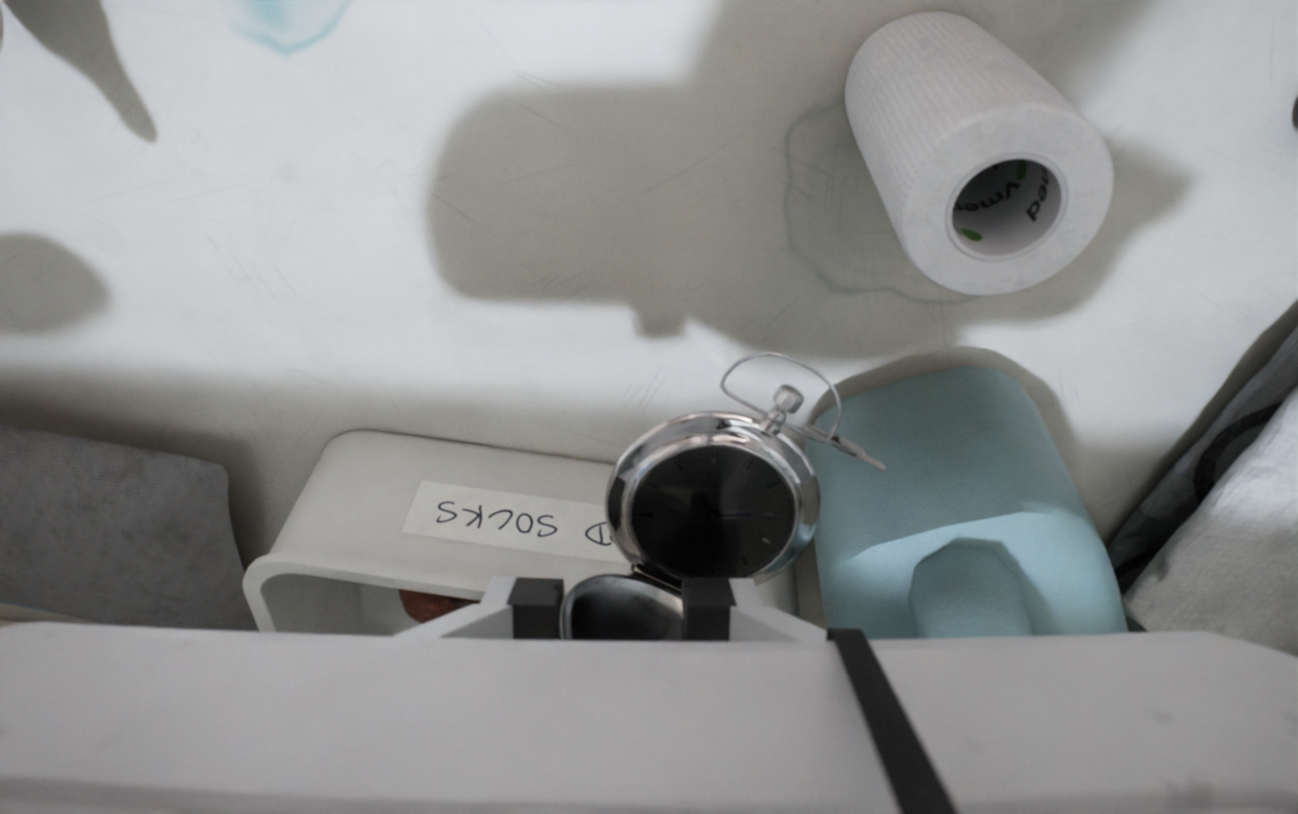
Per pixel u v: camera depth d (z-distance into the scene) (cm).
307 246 25.8
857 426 25.4
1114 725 8.5
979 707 8.9
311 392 30.2
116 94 22.7
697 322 26.8
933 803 5.8
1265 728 8.3
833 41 20.4
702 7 20.1
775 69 21.0
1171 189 22.3
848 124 21.9
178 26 21.2
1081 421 28.4
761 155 22.7
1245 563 27.2
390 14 20.8
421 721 8.6
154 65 22.0
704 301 26.2
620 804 7.3
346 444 30.2
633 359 28.0
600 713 8.9
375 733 8.4
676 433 15.7
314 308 27.5
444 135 23.0
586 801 7.3
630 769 7.8
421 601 34.8
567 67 21.4
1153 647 10.3
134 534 30.8
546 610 14.2
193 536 31.4
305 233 25.5
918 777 6.3
